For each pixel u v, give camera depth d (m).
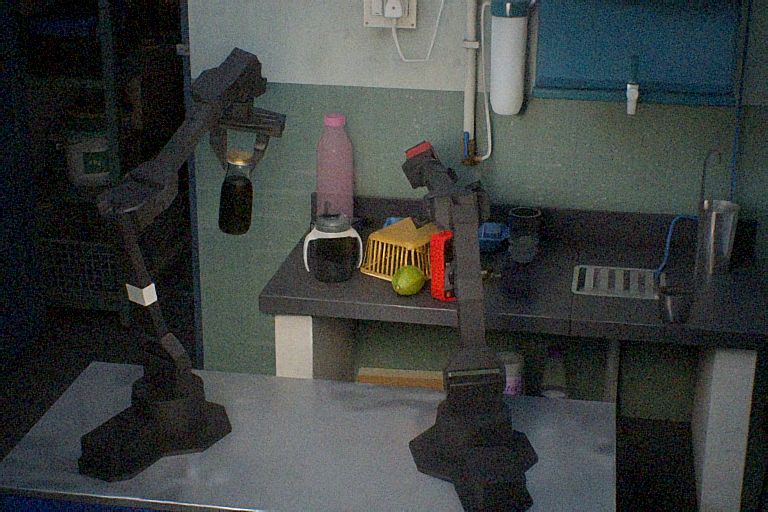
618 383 2.866
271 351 2.999
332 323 2.687
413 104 2.742
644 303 2.425
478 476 1.999
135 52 4.539
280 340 2.523
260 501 2.028
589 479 2.099
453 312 2.392
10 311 4.059
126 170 4.530
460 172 2.773
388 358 2.949
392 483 2.083
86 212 4.976
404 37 2.699
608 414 2.316
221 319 2.995
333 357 2.720
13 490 2.066
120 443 2.092
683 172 2.684
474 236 2.136
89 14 4.221
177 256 4.822
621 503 2.529
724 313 2.382
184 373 2.189
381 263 2.618
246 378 2.446
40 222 4.580
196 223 2.993
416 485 2.077
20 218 4.103
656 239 2.717
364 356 2.959
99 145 4.300
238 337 3.002
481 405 2.129
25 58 4.380
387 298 2.441
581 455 2.174
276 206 2.877
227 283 2.962
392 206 2.801
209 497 2.038
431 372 2.809
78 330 4.377
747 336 2.304
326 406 2.338
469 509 1.998
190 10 2.765
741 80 2.564
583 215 2.729
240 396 2.374
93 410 2.318
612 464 2.146
